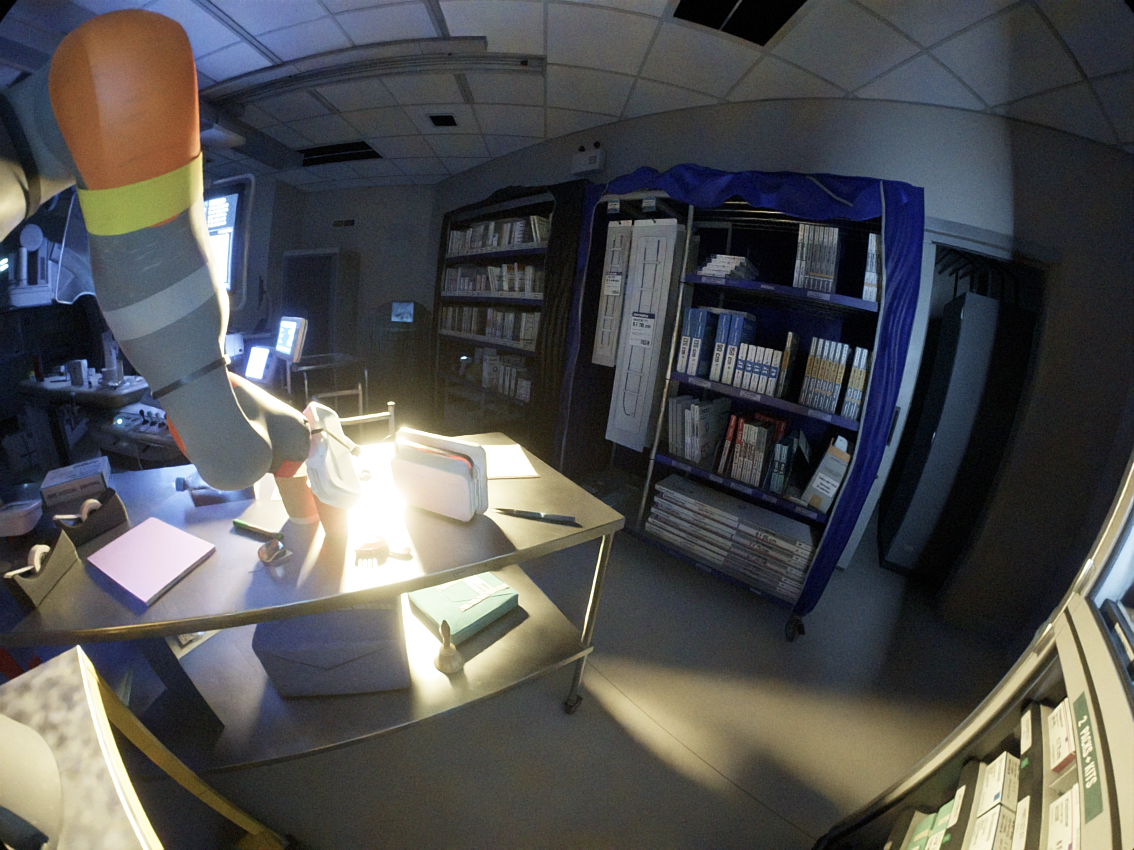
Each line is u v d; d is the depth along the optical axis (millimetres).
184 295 215
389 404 1197
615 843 627
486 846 589
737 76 1470
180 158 141
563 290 2005
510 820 676
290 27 948
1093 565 194
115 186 106
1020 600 1047
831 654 1310
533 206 2431
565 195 1879
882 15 624
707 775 834
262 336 3160
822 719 984
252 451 332
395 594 515
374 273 4480
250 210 1720
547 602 1088
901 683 1062
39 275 926
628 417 1989
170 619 294
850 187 986
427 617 902
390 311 4671
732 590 1802
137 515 440
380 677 654
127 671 396
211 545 444
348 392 1441
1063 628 211
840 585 1819
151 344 206
